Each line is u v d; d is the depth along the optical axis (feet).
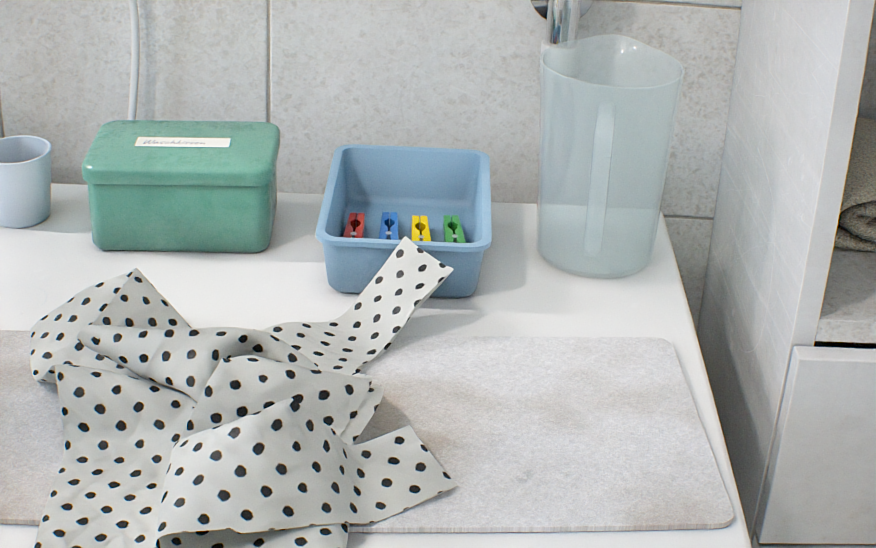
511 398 2.899
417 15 3.762
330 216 3.339
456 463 2.685
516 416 2.839
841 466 3.148
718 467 2.727
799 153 3.049
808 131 2.974
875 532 3.246
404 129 3.929
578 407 2.878
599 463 2.702
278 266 3.408
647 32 3.771
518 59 3.819
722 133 3.913
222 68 3.847
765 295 3.330
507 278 3.403
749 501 3.371
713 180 3.985
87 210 3.646
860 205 3.312
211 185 3.341
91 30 3.795
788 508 3.211
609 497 2.605
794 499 3.197
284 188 4.026
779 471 3.157
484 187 3.483
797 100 3.079
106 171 3.313
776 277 3.225
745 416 3.480
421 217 3.575
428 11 3.756
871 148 3.459
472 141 3.943
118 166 3.317
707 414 2.898
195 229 3.410
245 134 3.519
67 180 4.025
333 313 3.213
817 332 3.048
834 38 2.774
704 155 3.948
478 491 2.607
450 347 3.072
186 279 3.328
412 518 2.525
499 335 3.157
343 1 3.746
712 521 2.546
